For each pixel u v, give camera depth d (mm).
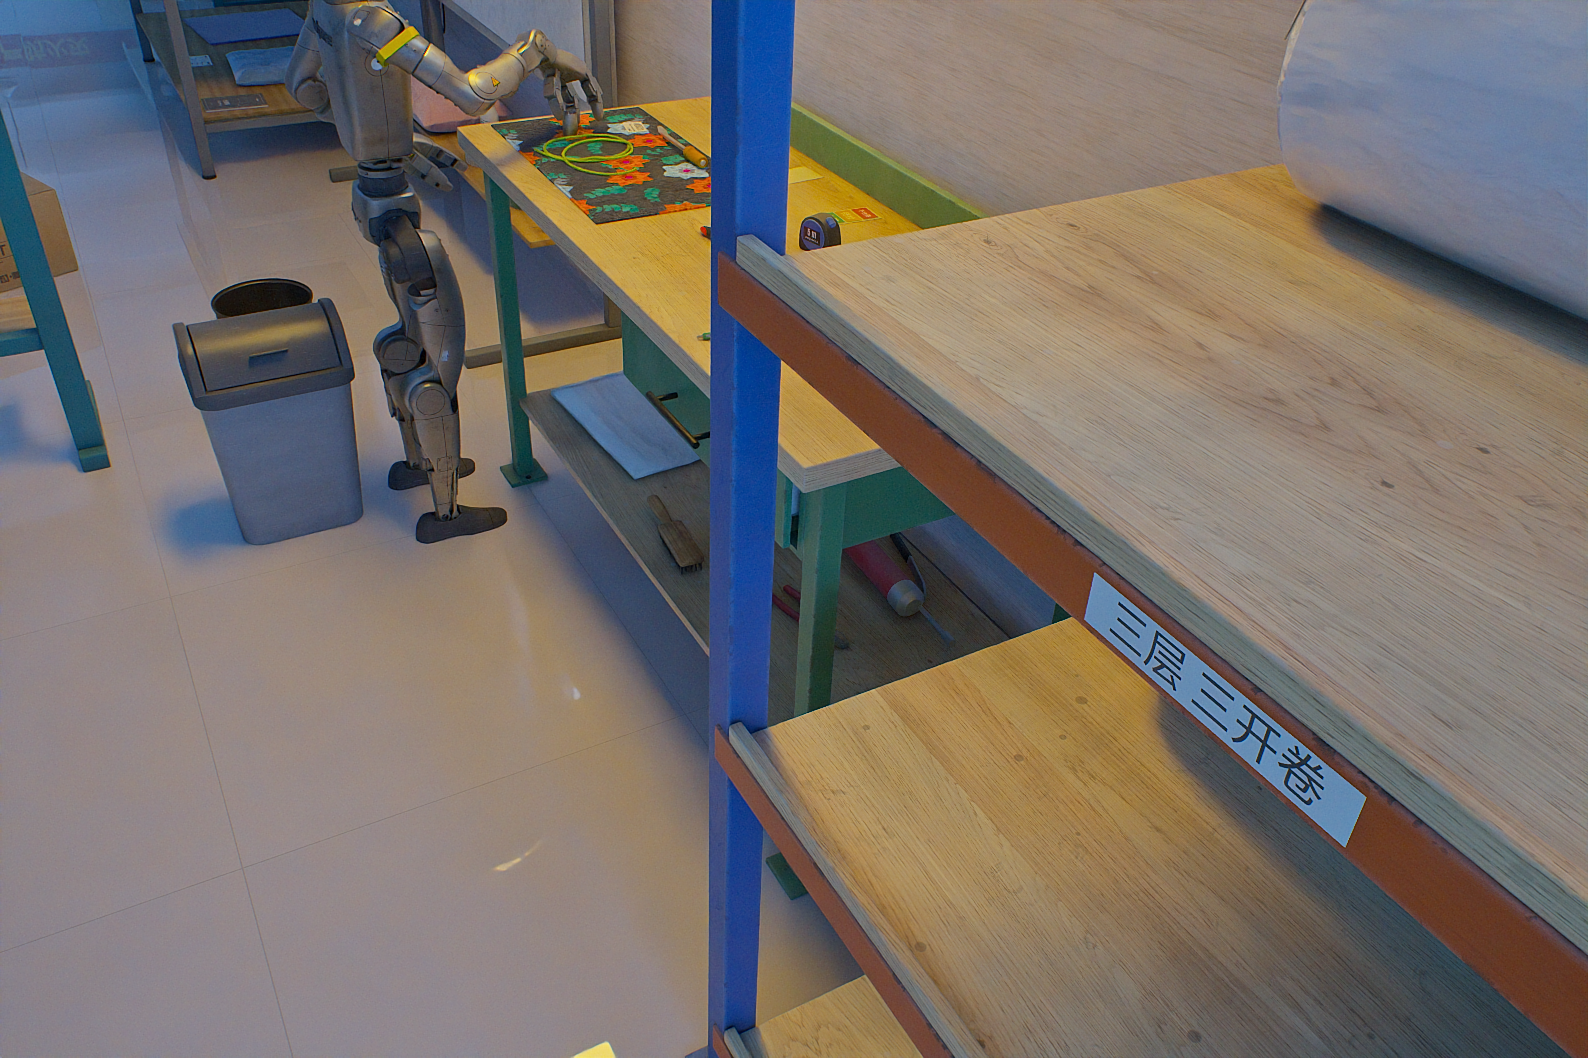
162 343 3551
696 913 2059
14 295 3752
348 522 2884
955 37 2161
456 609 2660
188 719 2364
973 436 833
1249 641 660
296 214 4345
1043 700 1477
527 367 3532
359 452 3138
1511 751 635
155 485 2982
